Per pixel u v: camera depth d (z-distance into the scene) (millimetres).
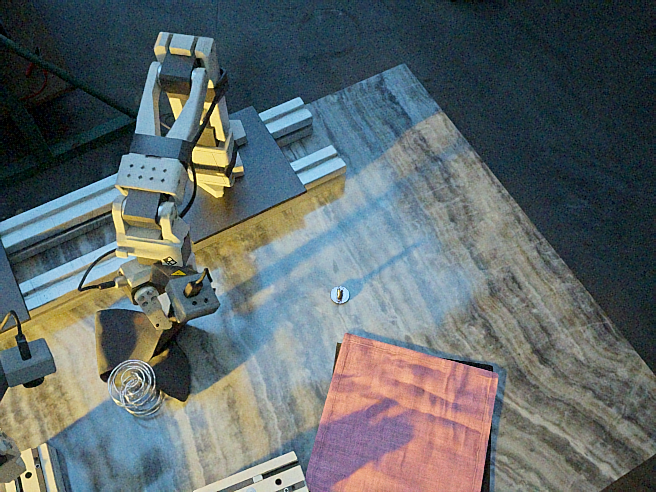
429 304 816
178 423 742
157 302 621
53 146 1810
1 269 775
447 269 839
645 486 1464
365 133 936
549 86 1999
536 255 851
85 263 788
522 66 2035
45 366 515
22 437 731
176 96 660
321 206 878
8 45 1464
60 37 2051
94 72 1988
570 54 2062
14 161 1832
